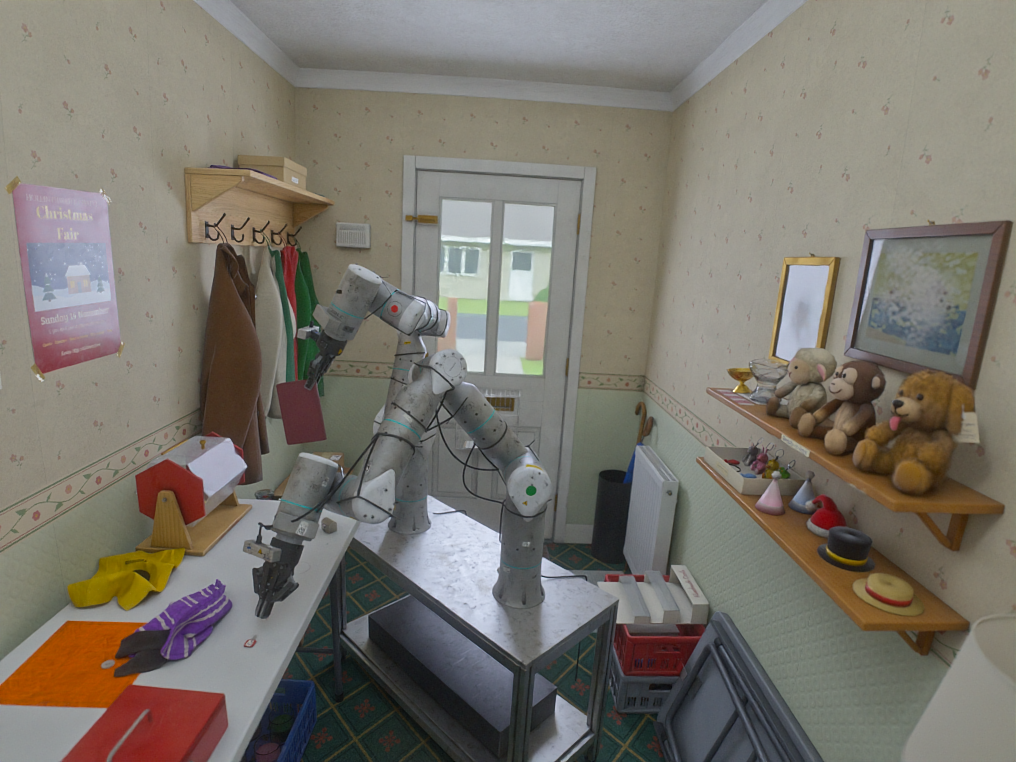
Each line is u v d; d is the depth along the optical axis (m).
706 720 1.639
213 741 0.892
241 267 1.886
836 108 1.327
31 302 1.141
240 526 1.655
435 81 2.573
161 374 1.649
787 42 1.571
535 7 1.805
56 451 1.236
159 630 1.136
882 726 1.062
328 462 1.258
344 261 2.770
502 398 2.956
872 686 1.101
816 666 1.299
